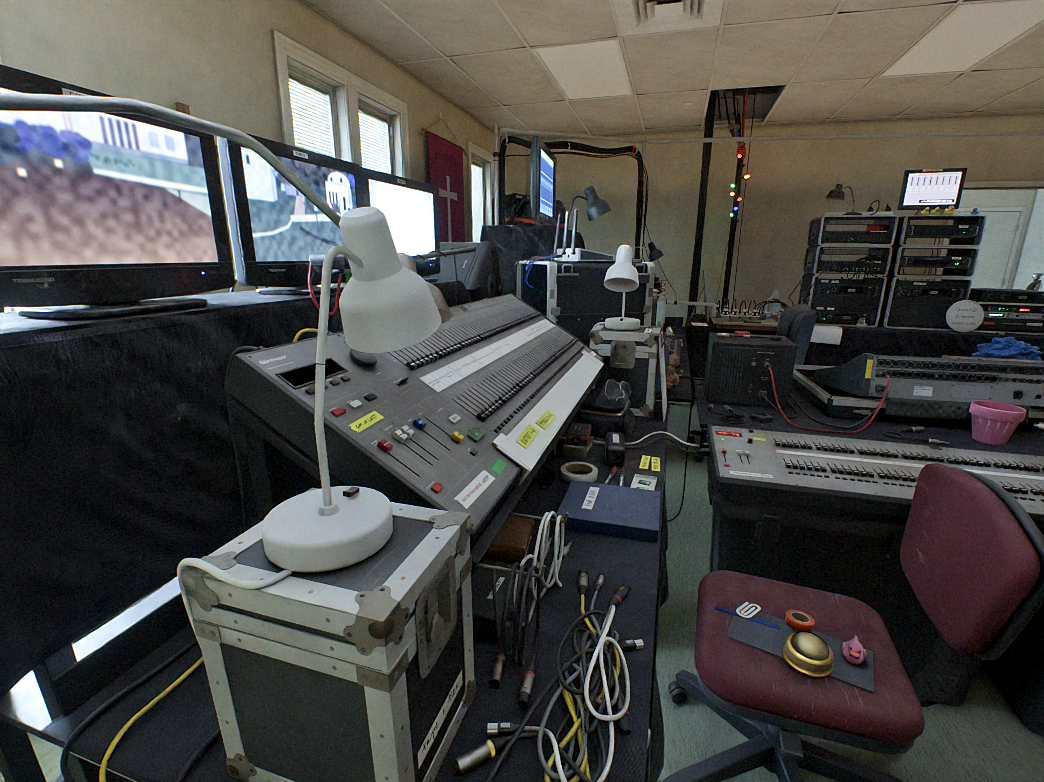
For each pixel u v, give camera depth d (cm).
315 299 102.4
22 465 63.7
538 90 408.2
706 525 253.4
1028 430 175.8
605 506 115.5
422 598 49.9
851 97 415.9
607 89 405.8
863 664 106.1
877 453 153.3
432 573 52.3
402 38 310.2
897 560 139.6
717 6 267.5
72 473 68.6
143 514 79.1
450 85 396.7
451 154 440.3
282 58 253.1
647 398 188.3
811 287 402.7
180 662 74.0
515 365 129.4
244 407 74.0
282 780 54.8
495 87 401.4
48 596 66.3
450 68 361.2
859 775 118.0
